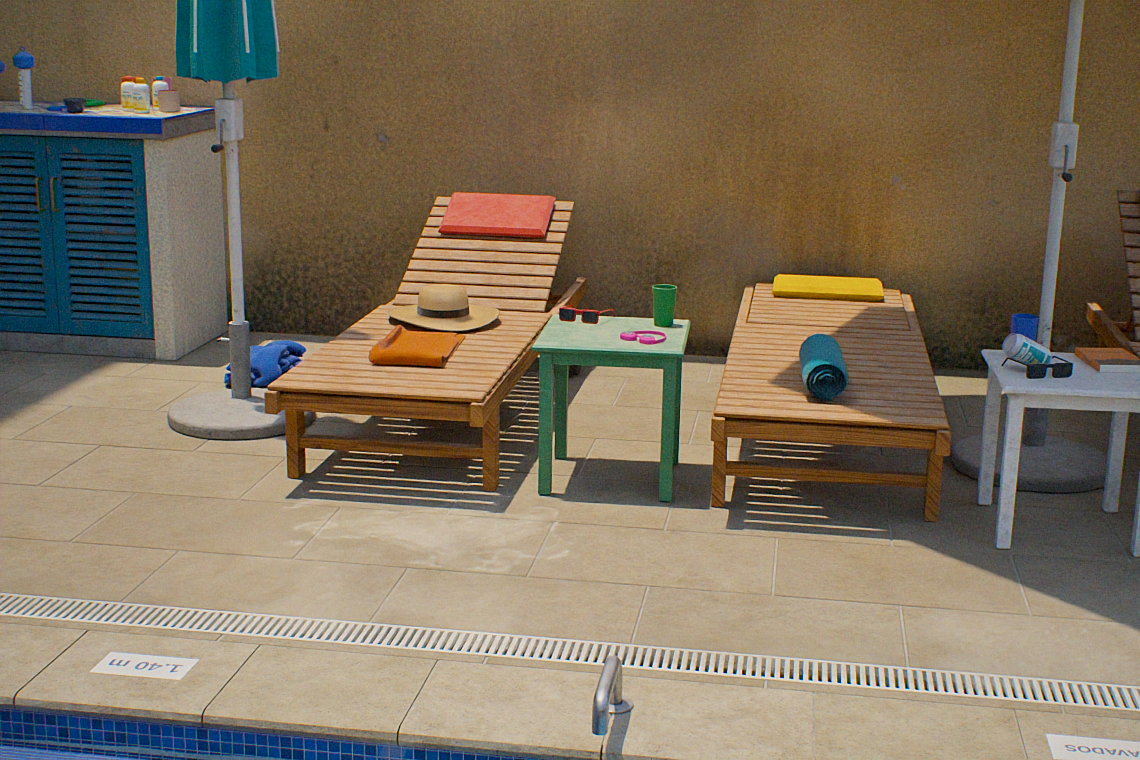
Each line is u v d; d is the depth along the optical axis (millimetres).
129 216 5766
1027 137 5549
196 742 3032
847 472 4141
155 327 5718
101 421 4935
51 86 6100
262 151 6028
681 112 5726
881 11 5519
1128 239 5179
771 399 4115
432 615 3459
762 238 5797
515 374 4521
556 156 5844
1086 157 5534
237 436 4748
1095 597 3627
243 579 3649
